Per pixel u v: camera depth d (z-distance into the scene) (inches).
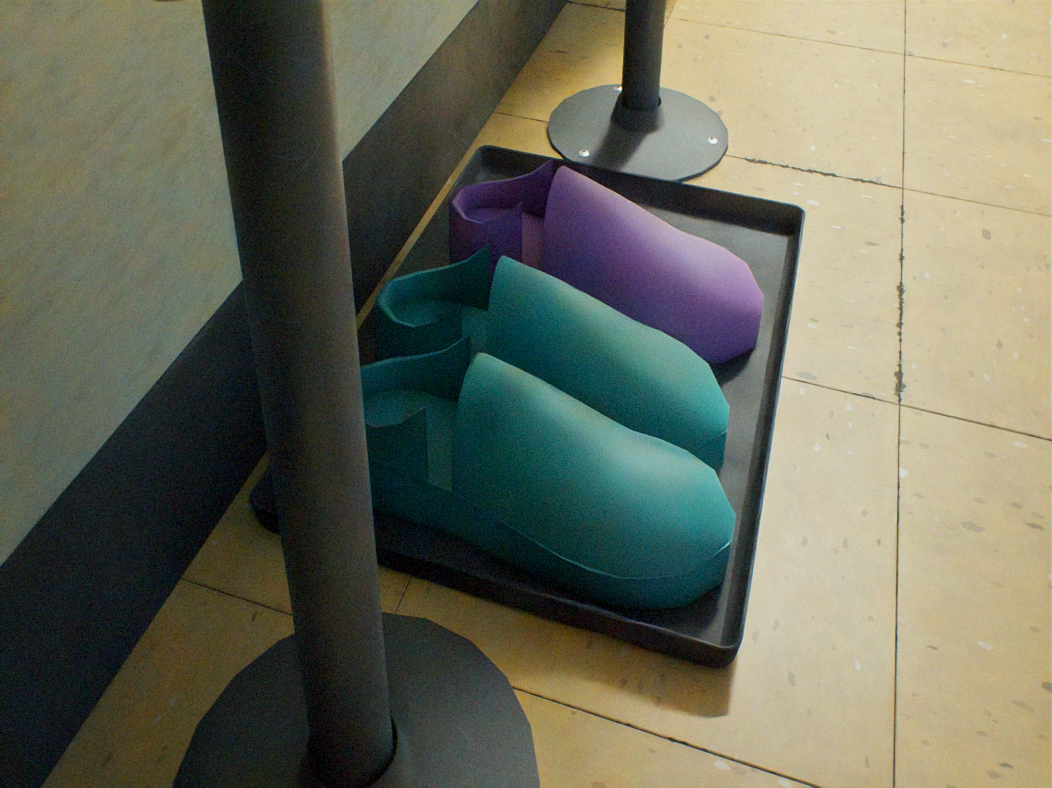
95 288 20.81
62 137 19.25
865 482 27.72
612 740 21.90
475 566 25.07
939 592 25.01
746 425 29.01
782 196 38.72
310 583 17.03
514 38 45.68
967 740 22.07
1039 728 22.32
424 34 35.74
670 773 21.37
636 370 26.94
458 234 32.63
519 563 24.76
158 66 21.71
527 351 27.11
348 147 31.21
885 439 28.98
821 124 43.14
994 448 28.80
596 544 23.54
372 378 26.82
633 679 23.02
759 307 31.12
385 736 19.72
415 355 26.96
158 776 21.09
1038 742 22.07
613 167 39.56
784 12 52.15
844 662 23.47
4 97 17.73
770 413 28.66
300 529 16.46
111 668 22.74
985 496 27.42
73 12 19.04
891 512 26.93
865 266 35.37
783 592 24.91
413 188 36.60
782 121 43.27
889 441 28.92
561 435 24.04
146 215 22.08
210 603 24.33
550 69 46.58
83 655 22.06
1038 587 25.19
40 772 20.89
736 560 25.34
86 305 20.62
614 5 52.38
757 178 39.68
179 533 25.03
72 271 20.07
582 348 26.95
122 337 21.90
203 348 24.84
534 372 27.16
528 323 27.06
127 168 21.23
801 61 47.79
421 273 29.91
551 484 23.68
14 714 20.19
